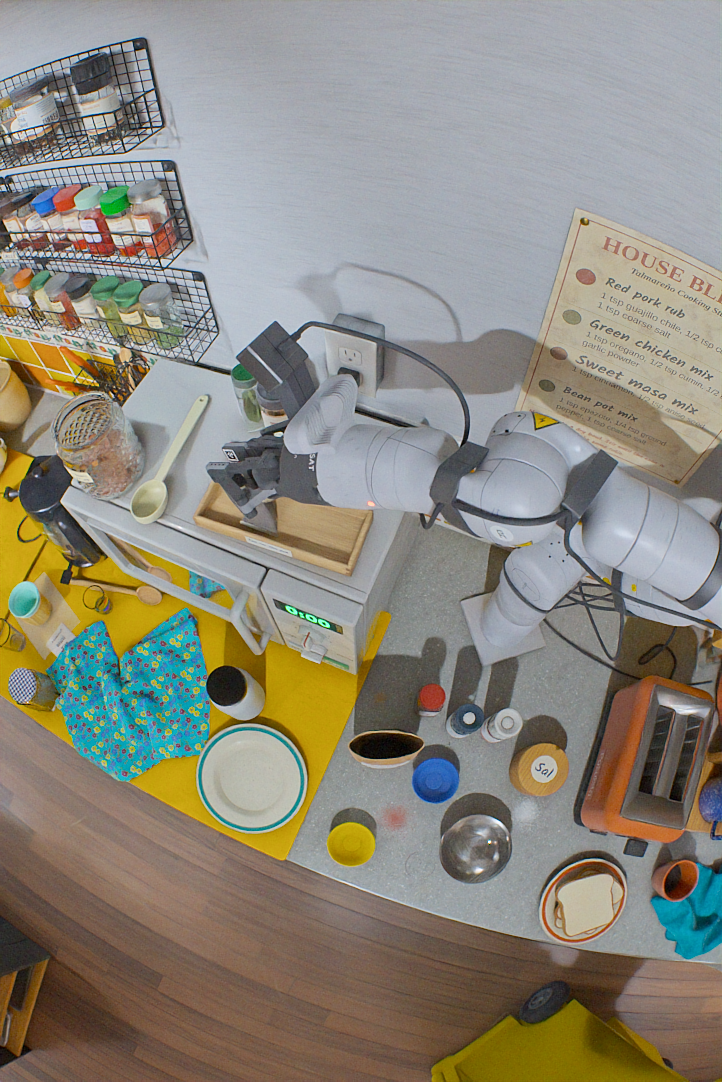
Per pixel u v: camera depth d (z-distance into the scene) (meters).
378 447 0.453
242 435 0.833
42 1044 1.256
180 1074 1.279
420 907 0.835
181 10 0.316
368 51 0.345
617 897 0.790
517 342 0.636
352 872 0.863
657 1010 1.329
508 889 0.840
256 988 1.473
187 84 0.419
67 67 0.386
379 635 1.022
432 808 0.906
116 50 0.370
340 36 0.334
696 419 0.593
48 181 0.597
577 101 0.324
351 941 1.554
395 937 1.557
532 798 0.905
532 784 0.854
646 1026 1.302
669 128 0.302
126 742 0.941
